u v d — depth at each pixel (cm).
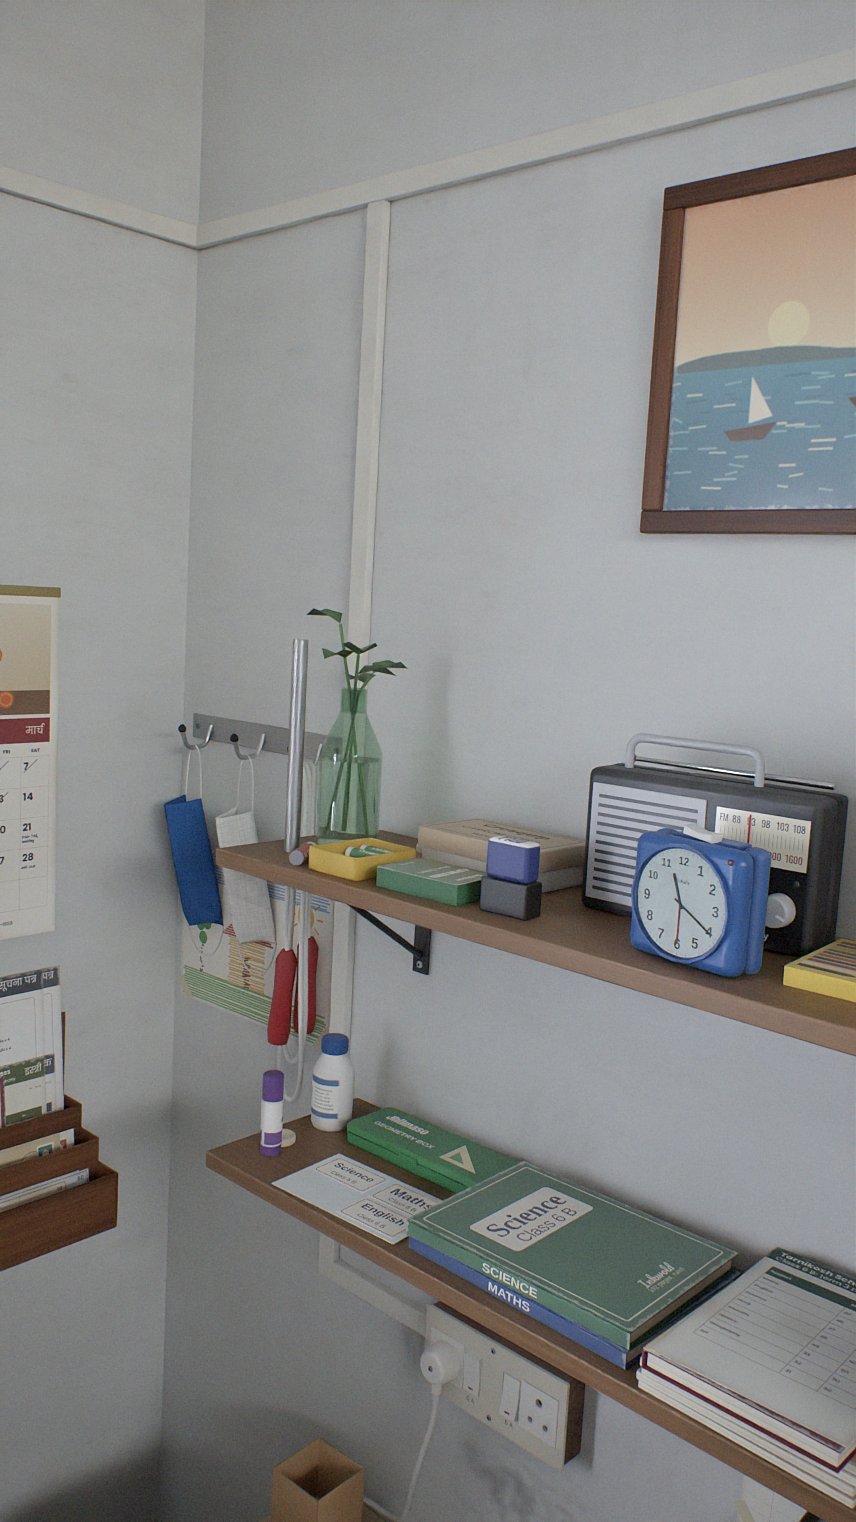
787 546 104.4
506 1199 114.7
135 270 150.7
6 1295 155.1
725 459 106.8
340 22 137.4
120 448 152.1
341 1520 137.4
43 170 140.6
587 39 115.4
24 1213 141.1
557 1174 124.8
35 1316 158.6
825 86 98.9
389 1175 125.1
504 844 103.2
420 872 109.7
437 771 133.2
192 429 159.4
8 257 138.8
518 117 121.3
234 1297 162.9
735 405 105.9
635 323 113.4
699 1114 113.1
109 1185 149.3
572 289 118.0
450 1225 109.4
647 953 94.6
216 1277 165.4
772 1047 107.8
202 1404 169.1
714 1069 111.8
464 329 127.4
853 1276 103.8
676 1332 92.7
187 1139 168.3
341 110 138.0
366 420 136.1
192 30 152.3
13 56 136.4
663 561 112.7
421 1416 140.0
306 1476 143.1
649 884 93.2
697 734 111.3
